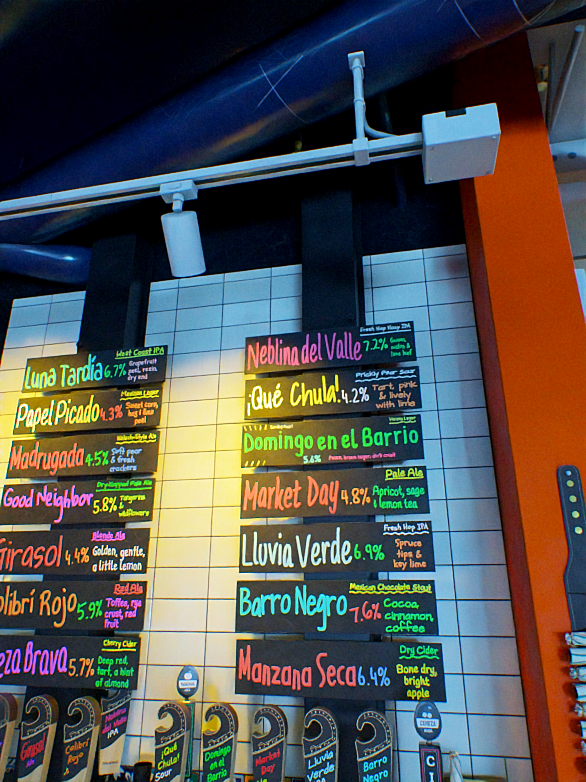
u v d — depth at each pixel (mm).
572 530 1039
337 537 1262
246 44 1511
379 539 1241
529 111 1384
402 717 1208
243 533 1313
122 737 1254
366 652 1169
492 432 1347
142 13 1430
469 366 1445
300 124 1294
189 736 1211
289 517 1306
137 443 1457
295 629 1216
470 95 1441
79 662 1294
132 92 1657
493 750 1153
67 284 1825
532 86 1408
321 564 1251
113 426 1491
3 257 1736
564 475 1074
